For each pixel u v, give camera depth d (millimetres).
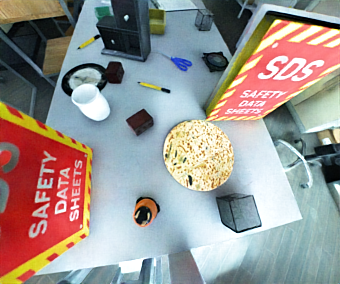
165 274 871
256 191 371
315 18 186
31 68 1461
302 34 169
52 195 205
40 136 194
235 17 2401
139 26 392
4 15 544
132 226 312
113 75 432
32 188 171
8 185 141
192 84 503
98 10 598
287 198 370
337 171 1311
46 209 189
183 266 256
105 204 324
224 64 539
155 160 380
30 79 1398
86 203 303
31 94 1322
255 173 391
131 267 685
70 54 514
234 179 379
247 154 413
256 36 193
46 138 206
